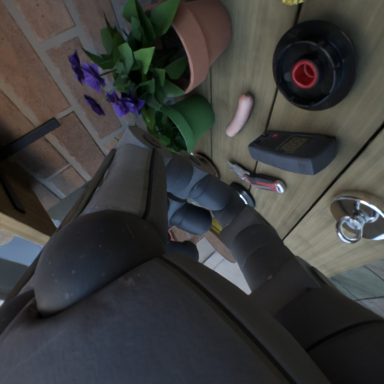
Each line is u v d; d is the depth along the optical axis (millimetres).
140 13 265
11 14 315
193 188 97
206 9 305
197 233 115
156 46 365
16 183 437
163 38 348
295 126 363
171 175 81
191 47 286
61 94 422
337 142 325
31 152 452
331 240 482
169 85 355
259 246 82
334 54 233
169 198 104
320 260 568
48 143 463
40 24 341
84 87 443
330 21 241
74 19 366
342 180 360
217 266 2440
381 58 228
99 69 442
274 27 289
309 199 451
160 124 549
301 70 281
